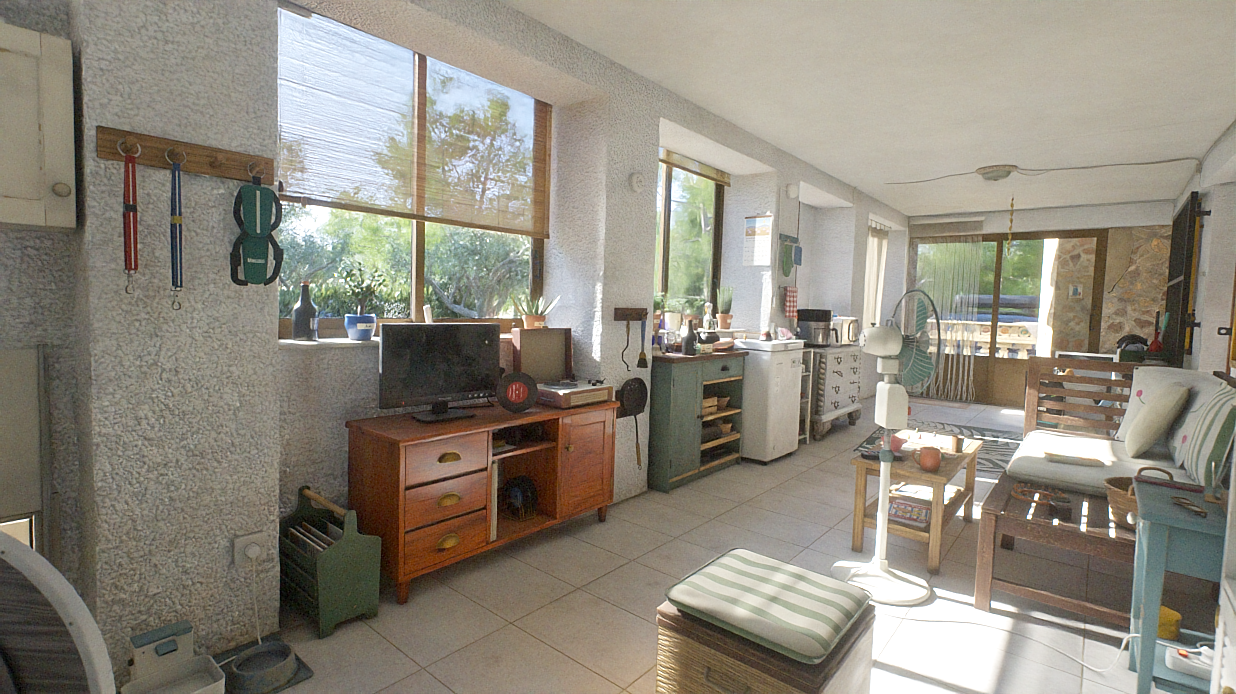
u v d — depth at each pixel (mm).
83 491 1621
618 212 3057
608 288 3031
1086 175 5022
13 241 1534
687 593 1393
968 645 1922
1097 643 1958
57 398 1617
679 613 1391
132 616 1590
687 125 3497
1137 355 4934
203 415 1688
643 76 3142
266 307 1797
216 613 1745
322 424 2179
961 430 5433
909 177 5311
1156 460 2633
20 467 1550
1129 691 1711
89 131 1463
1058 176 5090
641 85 3137
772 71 3025
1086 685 1733
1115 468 2461
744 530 2848
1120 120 3601
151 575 1617
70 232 1617
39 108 1408
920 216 7358
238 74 1701
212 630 1739
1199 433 2197
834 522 2994
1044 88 3135
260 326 1788
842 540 2763
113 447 1537
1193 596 2314
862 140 4200
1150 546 1477
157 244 1582
